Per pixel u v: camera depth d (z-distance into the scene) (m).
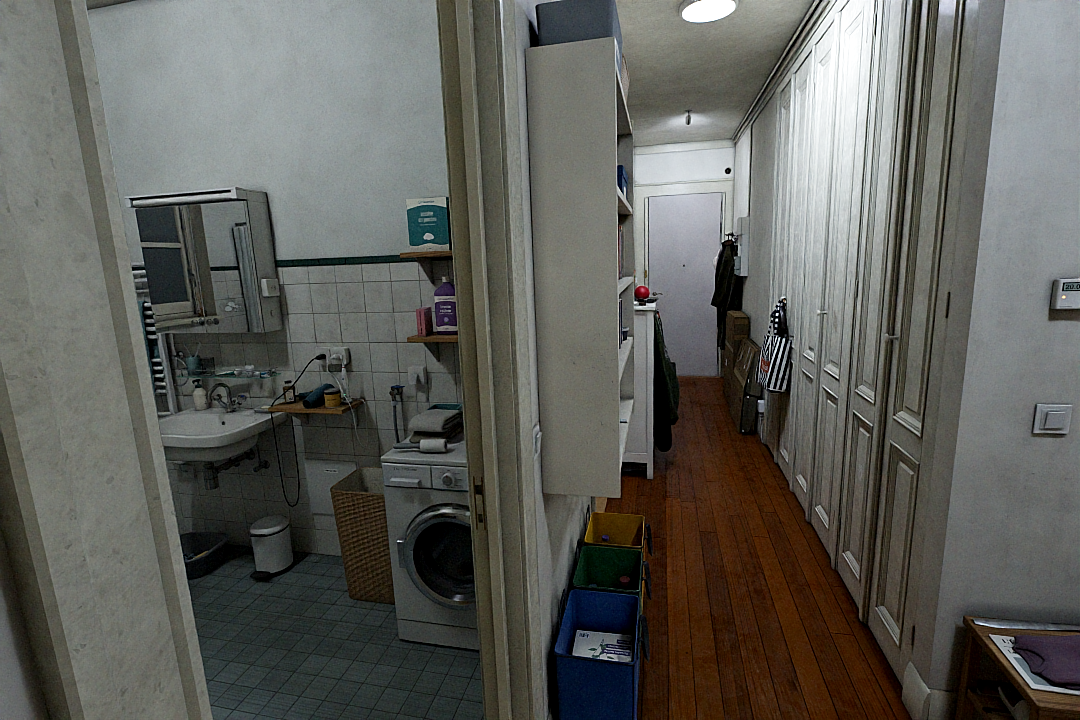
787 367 3.593
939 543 1.662
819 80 2.971
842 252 2.600
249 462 2.975
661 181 6.598
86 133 0.313
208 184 2.700
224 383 2.782
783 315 3.679
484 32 1.128
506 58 1.164
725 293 5.794
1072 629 1.542
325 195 2.564
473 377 1.268
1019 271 1.452
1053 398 1.491
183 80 2.621
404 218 2.495
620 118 1.893
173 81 2.634
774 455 4.005
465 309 1.240
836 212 2.683
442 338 2.345
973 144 1.488
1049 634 1.536
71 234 0.306
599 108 1.348
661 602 2.457
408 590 2.196
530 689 1.427
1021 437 1.527
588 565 2.242
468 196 1.175
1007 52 1.367
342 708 1.932
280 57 2.483
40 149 0.290
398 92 2.388
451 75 1.145
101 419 0.323
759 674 2.014
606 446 1.514
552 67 1.355
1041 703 1.307
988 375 1.517
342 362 2.611
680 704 1.894
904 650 1.898
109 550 0.327
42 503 0.284
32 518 0.280
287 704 1.959
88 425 0.315
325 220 2.589
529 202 1.422
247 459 2.962
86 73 0.310
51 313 0.294
